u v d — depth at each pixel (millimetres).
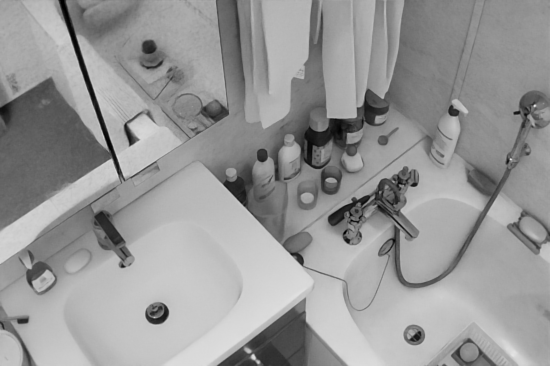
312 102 1731
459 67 1607
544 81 1381
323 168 1819
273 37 1136
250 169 1740
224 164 1634
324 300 1574
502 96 1533
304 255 1653
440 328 1931
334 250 1659
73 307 1337
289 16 1134
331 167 1820
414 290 1991
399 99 1917
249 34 1197
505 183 1709
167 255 1479
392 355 1883
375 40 1432
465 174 1792
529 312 1772
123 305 1436
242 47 1229
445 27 1567
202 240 1442
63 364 1223
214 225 1418
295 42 1200
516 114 1434
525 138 1442
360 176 1799
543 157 1522
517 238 1670
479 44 1499
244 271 1348
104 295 1414
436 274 1988
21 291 1324
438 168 1808
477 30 1476
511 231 1660
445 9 1528
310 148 1757
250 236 1398
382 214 1721
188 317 1422
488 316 1916
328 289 1592
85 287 1360
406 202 1741
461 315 1949
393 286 1943
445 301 1978
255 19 1113
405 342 1911
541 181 1576
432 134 1874
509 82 1484
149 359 1358
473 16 1457
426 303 1979
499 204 1727
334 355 1514
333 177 1799
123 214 1441
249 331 1265
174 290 1463
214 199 1459
